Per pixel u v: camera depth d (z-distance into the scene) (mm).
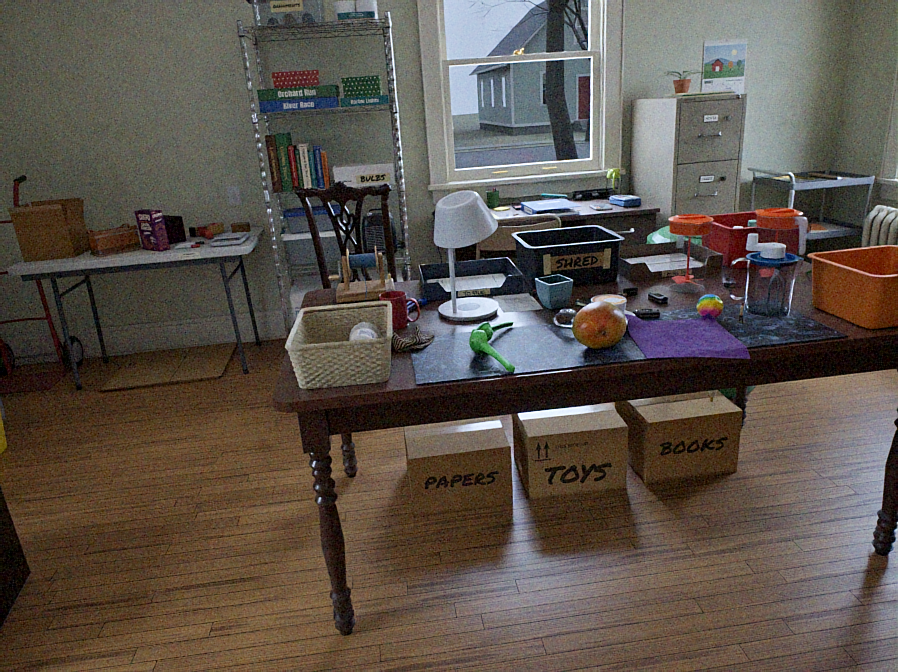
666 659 1621
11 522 1991
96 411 3256
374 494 2398
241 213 3858
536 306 1992
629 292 2017
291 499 2403
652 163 3681
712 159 3445
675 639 1678
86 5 3412
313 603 1889
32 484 2626
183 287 3960
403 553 2073
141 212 3298
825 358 1667
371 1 3216
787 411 2780
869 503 2150
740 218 2421
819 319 1725
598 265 2159
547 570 1954
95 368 3833
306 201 2914
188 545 2184
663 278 2189
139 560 2126
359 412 1558
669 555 1980
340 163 3833
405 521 2231
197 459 2731
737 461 2360
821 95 4049
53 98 3537
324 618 1830
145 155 3689
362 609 1853
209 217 3844
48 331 3948
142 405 3288
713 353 1550
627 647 1664
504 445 2211
